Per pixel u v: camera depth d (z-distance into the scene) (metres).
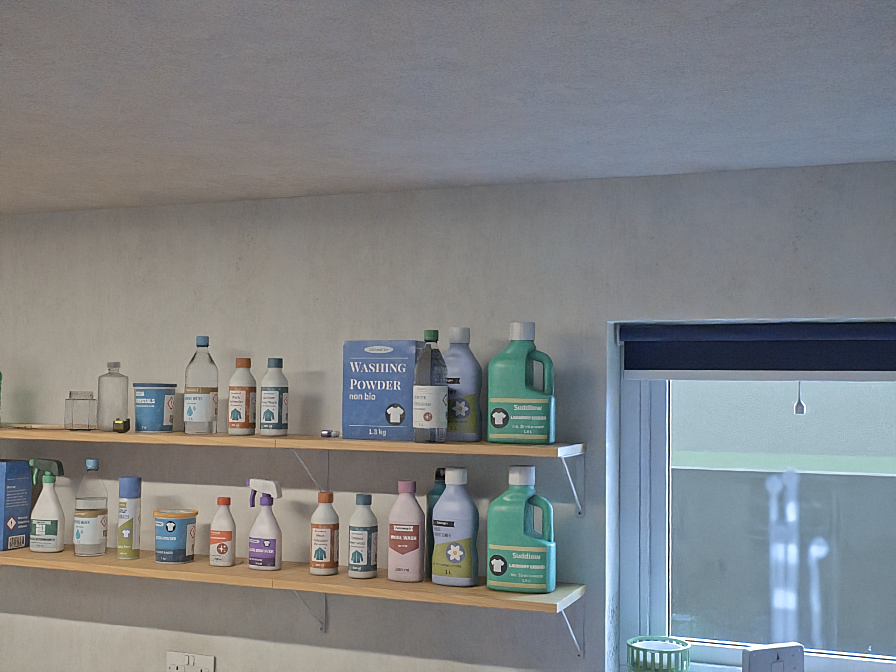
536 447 2.234
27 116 1.972
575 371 2.471
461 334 2.423
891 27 1.440
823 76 1.664
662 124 1.972
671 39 1.500
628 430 2.560
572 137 2.081
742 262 2.350
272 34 1.500
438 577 2.395
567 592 2.326
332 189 2.649
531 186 2.533
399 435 2.435
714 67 1.626
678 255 2.400
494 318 2.548
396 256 2.648
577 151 2.200
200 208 2.862
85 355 2.971
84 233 2.995
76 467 2.962
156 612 2.843
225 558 2.604
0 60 1.635
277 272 2.767
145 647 2.850
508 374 2.353
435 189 2.621
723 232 2.368
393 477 2.620
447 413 2.380
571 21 1.433
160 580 2.844
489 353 2.548
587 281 2.472
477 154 2.240
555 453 2.219
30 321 3.046
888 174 2.252
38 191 2.726
